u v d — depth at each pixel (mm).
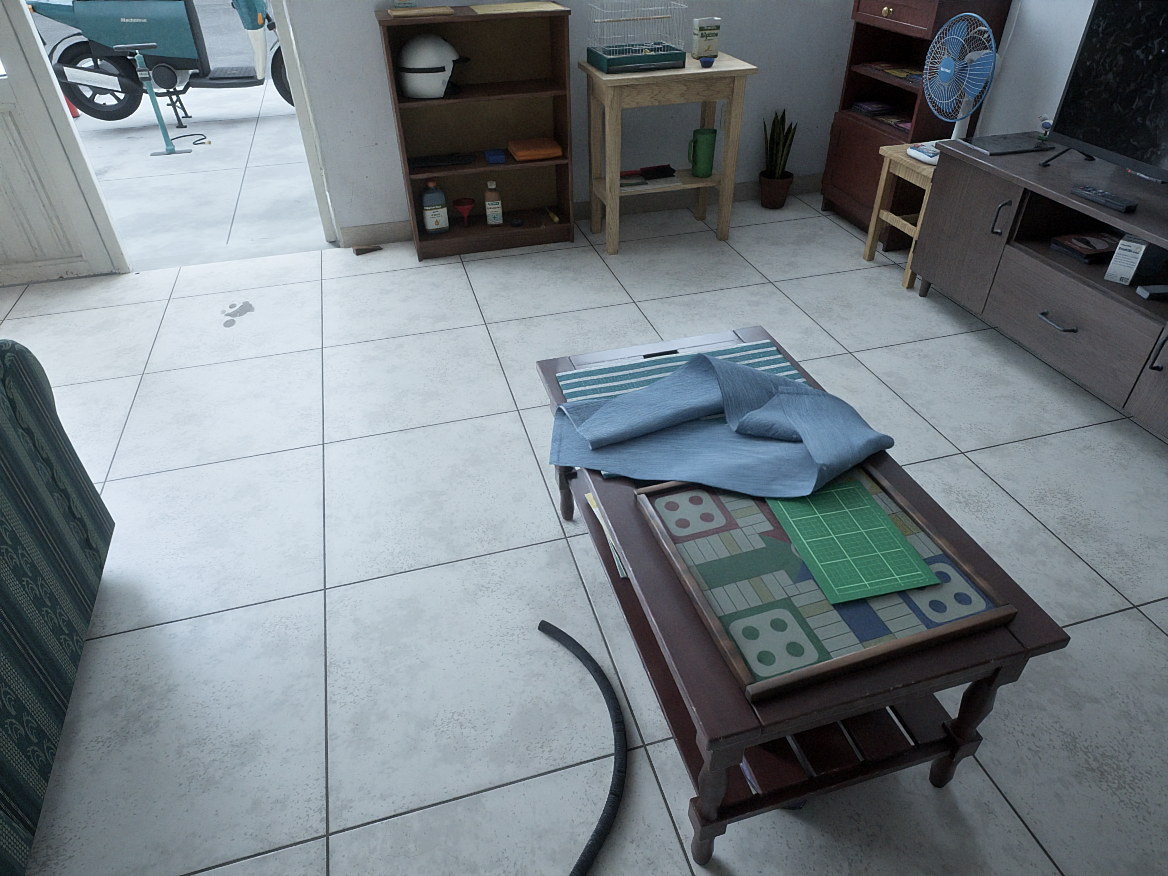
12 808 1161
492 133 3168
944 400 2286
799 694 976
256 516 1907
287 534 1853
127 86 4659
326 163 3069
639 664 1536
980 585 1096
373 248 3243
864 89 3268
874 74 3056
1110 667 1516
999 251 2377
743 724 943
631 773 1350
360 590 1705
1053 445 2101
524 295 2891
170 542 1836
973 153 2427
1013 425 2179
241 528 1872
